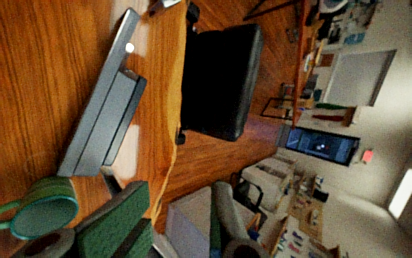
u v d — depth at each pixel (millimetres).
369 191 3914
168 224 1745
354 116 4096
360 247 2202
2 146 268
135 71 404
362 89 4034
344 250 2089
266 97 3231
